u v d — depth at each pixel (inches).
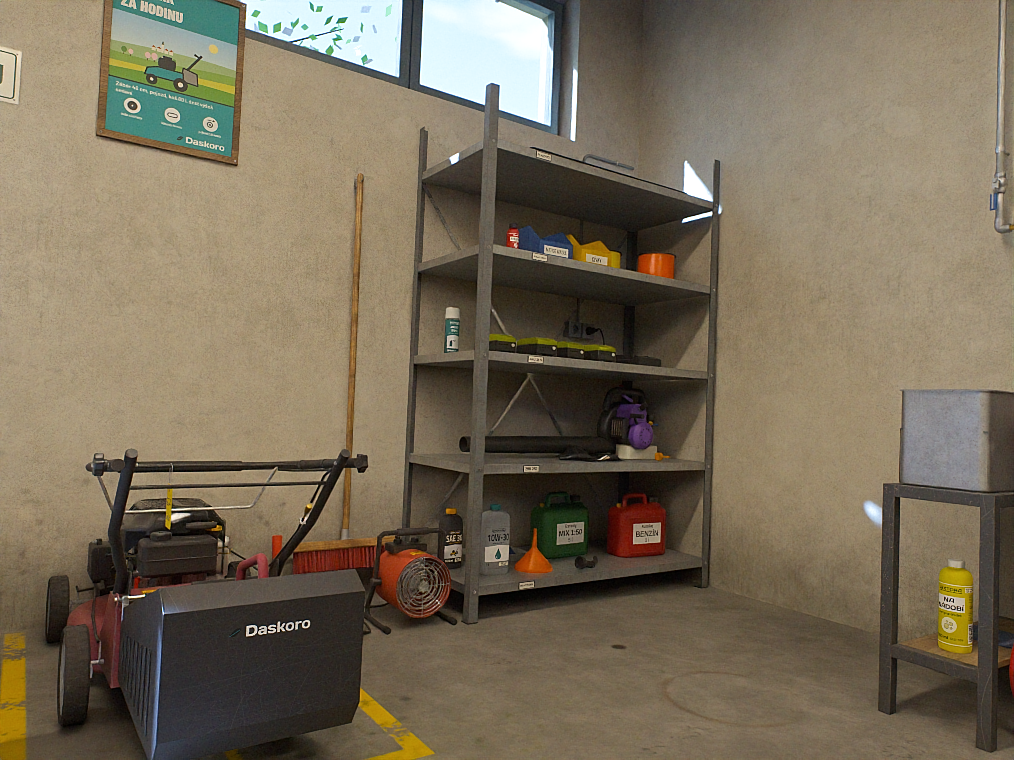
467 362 100.98
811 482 104.61
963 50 90.56
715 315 119.35
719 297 120.40
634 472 134.72
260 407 98.23
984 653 62.42
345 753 56.92
